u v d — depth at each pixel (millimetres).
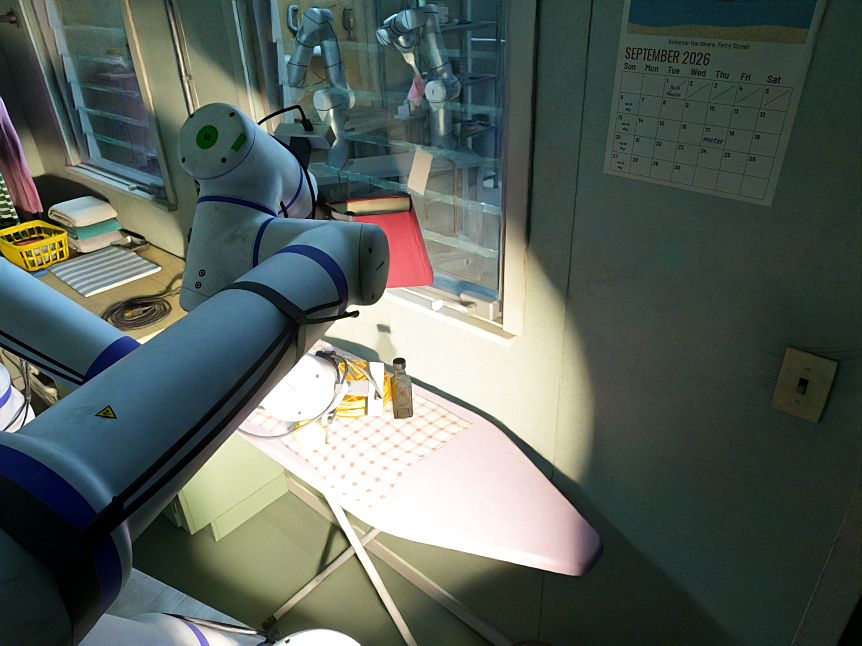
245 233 736
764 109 834
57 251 2223
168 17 1663
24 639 280
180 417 412
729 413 1049
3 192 2369
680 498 1190
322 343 1716
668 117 921
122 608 1130
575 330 1197
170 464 397
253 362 493
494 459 1290
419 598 2005
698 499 1163
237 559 2165
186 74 1737
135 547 2228
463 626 1915
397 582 2060
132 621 652
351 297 689
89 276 2115
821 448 968
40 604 289
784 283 907
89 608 318
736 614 1212
